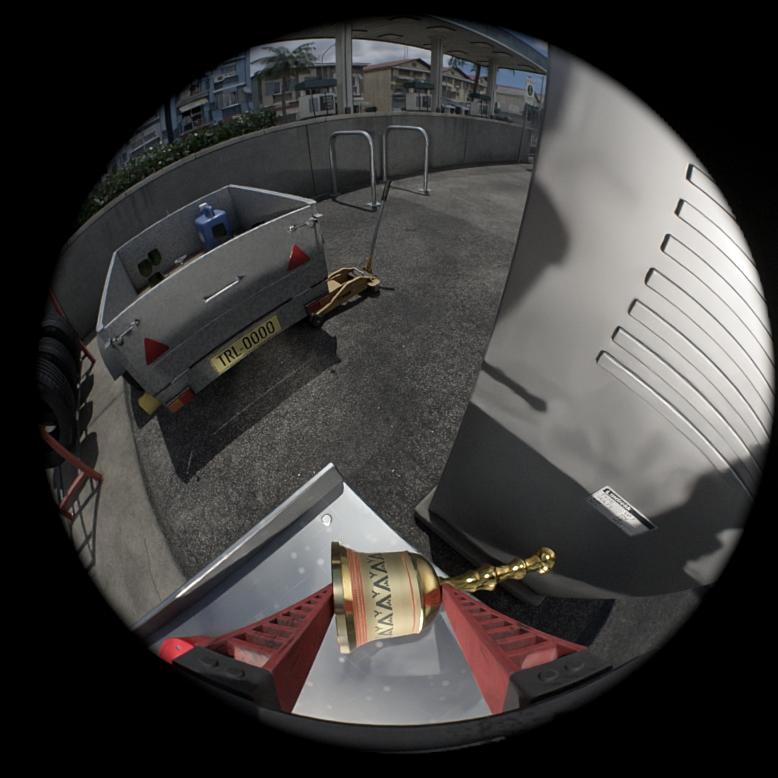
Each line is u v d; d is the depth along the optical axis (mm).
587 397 204
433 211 2444
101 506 758
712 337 96
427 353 1333
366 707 113
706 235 71
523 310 205
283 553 189
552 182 126
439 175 3462
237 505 891
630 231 111
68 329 907
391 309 1519
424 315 1492
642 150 73
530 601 639
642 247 110
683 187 68
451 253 1913
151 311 652
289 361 1301
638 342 142
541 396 243
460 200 2708
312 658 61
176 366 831
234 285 827
